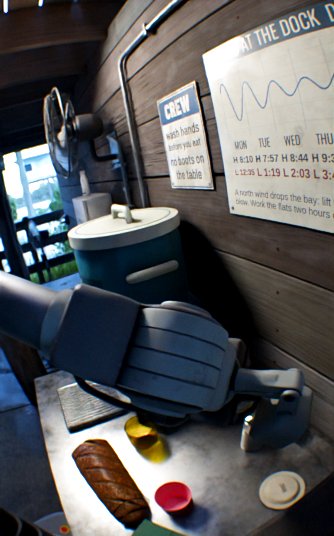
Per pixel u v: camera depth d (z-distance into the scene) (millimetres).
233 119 486
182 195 772
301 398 225
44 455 1463
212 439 634
